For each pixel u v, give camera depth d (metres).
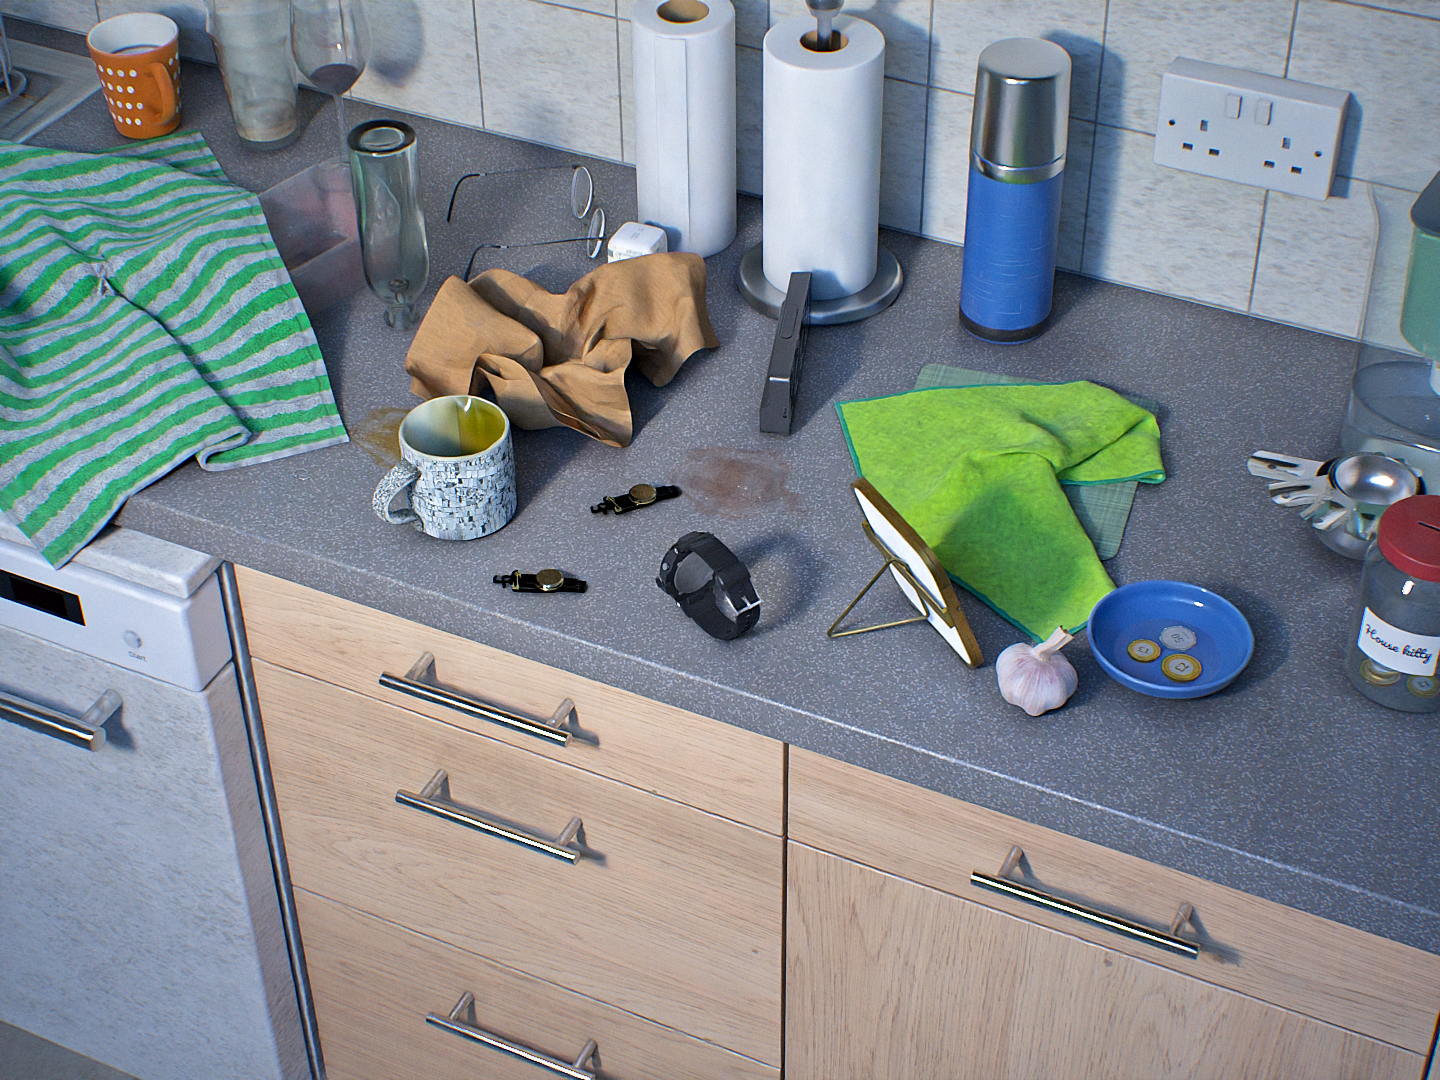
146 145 2.366
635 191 2.291
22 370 2.070
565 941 2.119
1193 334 2.095
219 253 2.092
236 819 2.154
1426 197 1.805
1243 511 1.910
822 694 1.760
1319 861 1.627
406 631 1.962
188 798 2.147
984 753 1.711
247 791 2.158
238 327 2.072
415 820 2.112
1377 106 1.945
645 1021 2.137
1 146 2.295
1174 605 1.808
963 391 2.032
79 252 2.177
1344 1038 1.755
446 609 1.858
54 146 2.376
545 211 2.267
